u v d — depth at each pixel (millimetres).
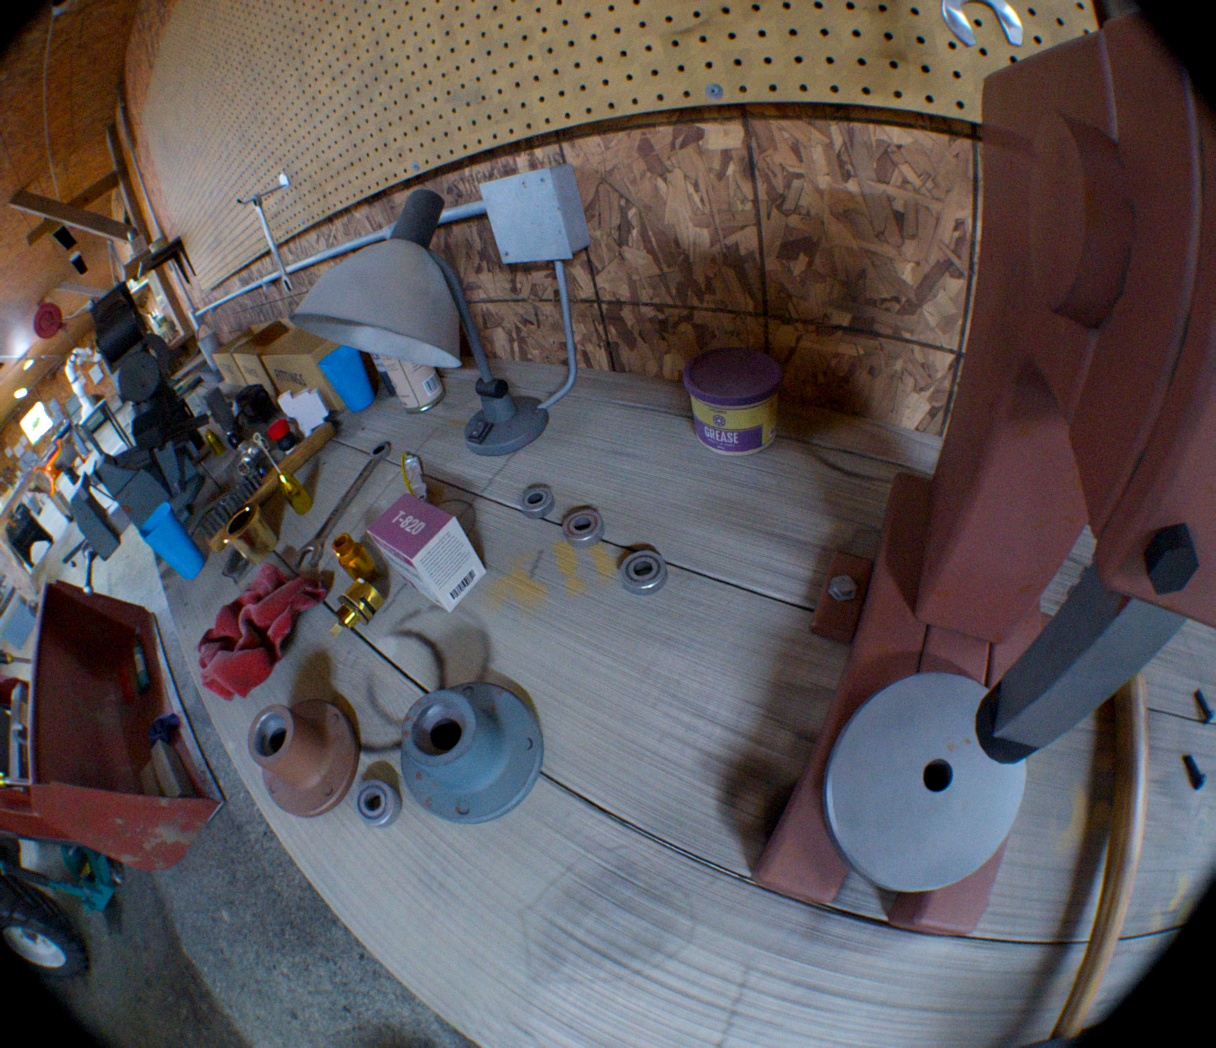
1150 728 122
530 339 658
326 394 724
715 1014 132
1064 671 72
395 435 621
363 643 373
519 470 499
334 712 313
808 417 460
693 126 338
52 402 6619
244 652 323
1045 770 161
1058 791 145
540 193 426
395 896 211
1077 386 65
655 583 347
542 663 329
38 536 3036
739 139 326
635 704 292
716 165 356
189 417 771
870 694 213
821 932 154
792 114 282
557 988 159
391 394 716
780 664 287
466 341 740
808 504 379
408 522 364
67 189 1165
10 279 1285
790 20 203
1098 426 53
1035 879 112
